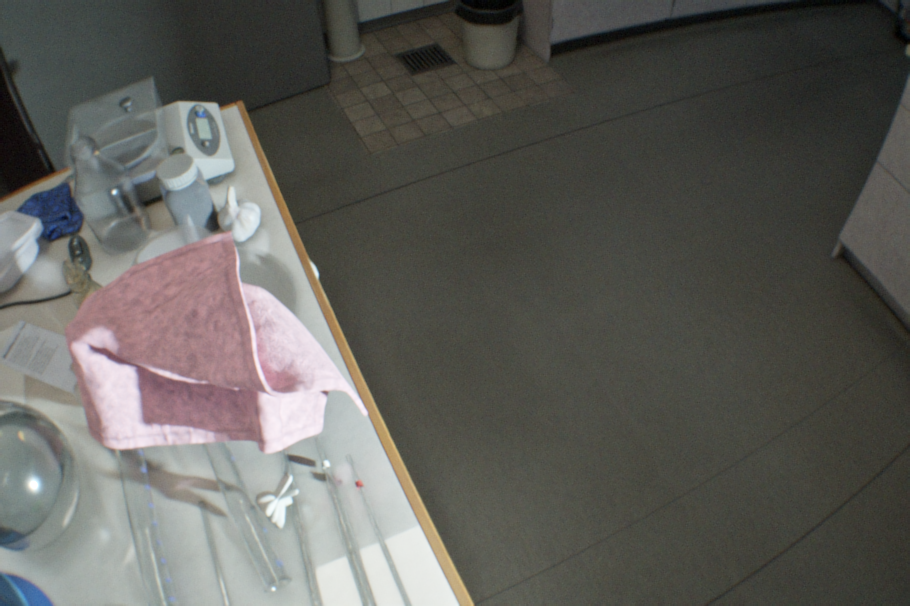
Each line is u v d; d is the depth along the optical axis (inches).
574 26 94.24
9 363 27.93
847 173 81.36
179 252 24.56
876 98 94.32
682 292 69.17
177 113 36.16
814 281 69.40
